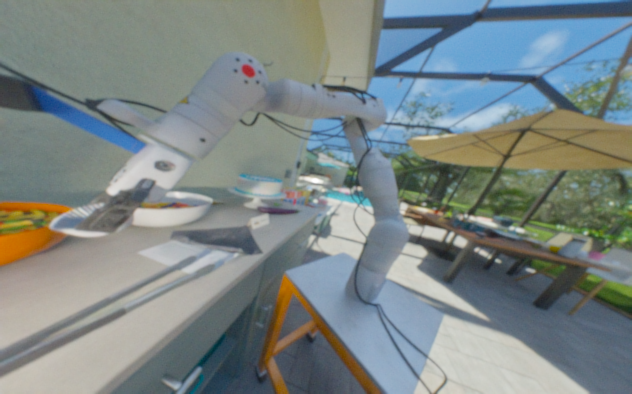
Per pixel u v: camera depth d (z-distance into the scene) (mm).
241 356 572
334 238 2335
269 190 751
